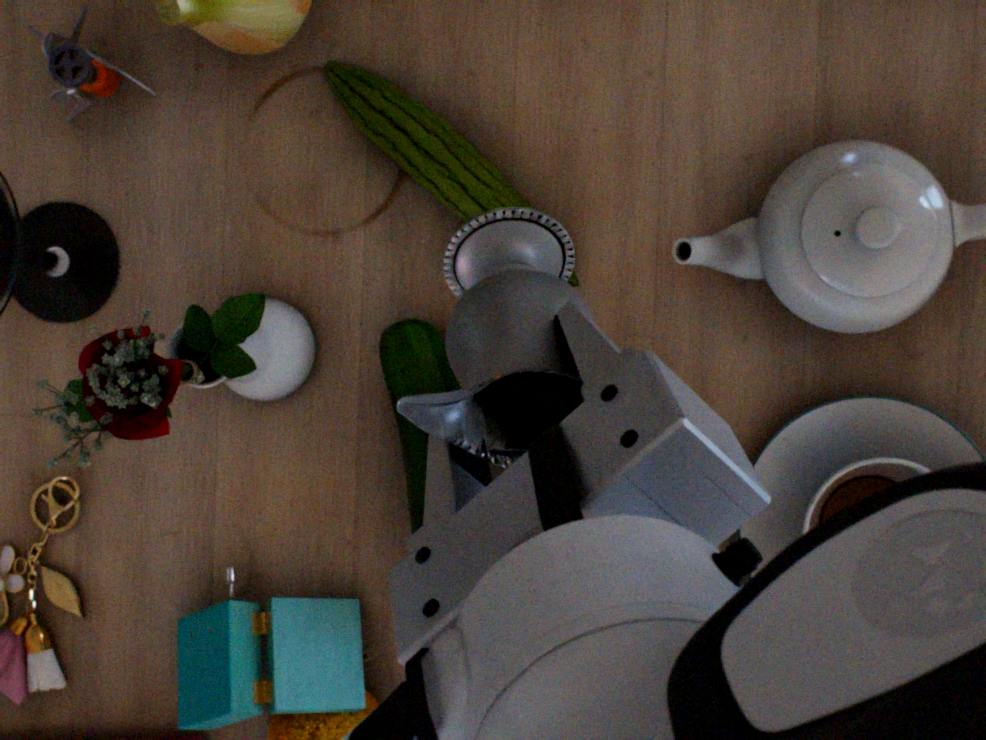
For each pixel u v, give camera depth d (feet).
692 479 1.291
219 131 2.607
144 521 2.642
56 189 2.646
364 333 2.585
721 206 2.504
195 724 2.472
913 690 0.784
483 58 2.547
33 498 2.655
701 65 2.502
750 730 0.843
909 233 2.168
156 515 2.639
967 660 0.778
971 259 2.457
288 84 2.589
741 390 2.508
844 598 0.874
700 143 2.506
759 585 0.925
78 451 2.653
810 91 2.482
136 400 1.918
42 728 2.675
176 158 2.617
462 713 1.134
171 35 2.613
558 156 2.536
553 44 2.532
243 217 2.605
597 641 1.051
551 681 1.043
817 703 0.825
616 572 1.117
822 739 0.803
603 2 2.519
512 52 2.540
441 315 2.567
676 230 2.515
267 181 2.599
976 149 2.452
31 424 2.663
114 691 2.657
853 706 0.803
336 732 2.496
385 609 2.593
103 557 2.653
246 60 2.597
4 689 2.614
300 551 2.609
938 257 2.214
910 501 0.909
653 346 2.524
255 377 2.407
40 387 1.817
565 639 1.065
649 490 1.291
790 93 2.486
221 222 2.611
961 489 0.896
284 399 2.605
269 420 2.609
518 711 1.050
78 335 2.648
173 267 2.623
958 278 2.460
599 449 1.326
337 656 2.503
